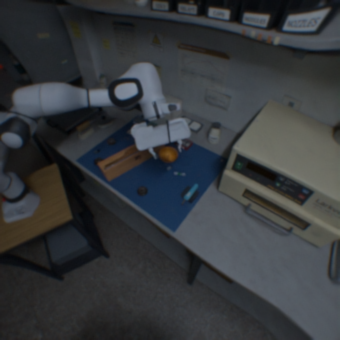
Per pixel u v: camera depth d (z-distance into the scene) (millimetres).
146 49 1151
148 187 910
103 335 1226
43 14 1256
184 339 1207
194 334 1223
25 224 962
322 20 483
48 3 1262
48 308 1325
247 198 786
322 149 687
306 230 688
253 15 542
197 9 625
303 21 495
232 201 860
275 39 519
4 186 822
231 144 1082
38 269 1154
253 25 559
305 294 621
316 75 706
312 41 479
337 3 469
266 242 745
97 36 1333
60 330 1255
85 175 1702
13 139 591
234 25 573
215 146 1074
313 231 667
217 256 719
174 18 661
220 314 1297
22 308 1342
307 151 680
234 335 1215
